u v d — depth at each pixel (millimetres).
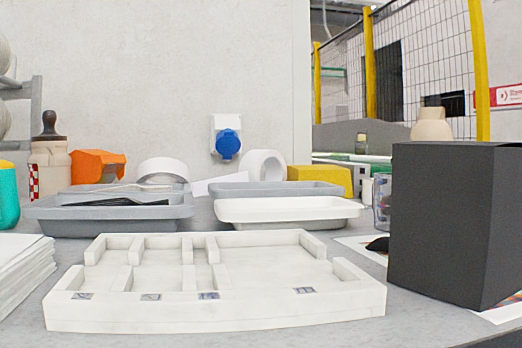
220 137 929
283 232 463
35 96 787
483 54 1597
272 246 455
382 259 421
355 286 278
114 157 780
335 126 2605
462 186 274
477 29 1586
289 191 693
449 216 285
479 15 1583
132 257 370
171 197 625
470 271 266
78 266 315
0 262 266
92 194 611
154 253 419
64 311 237
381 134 1976
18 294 275
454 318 258
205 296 262
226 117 976
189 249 385
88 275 335
